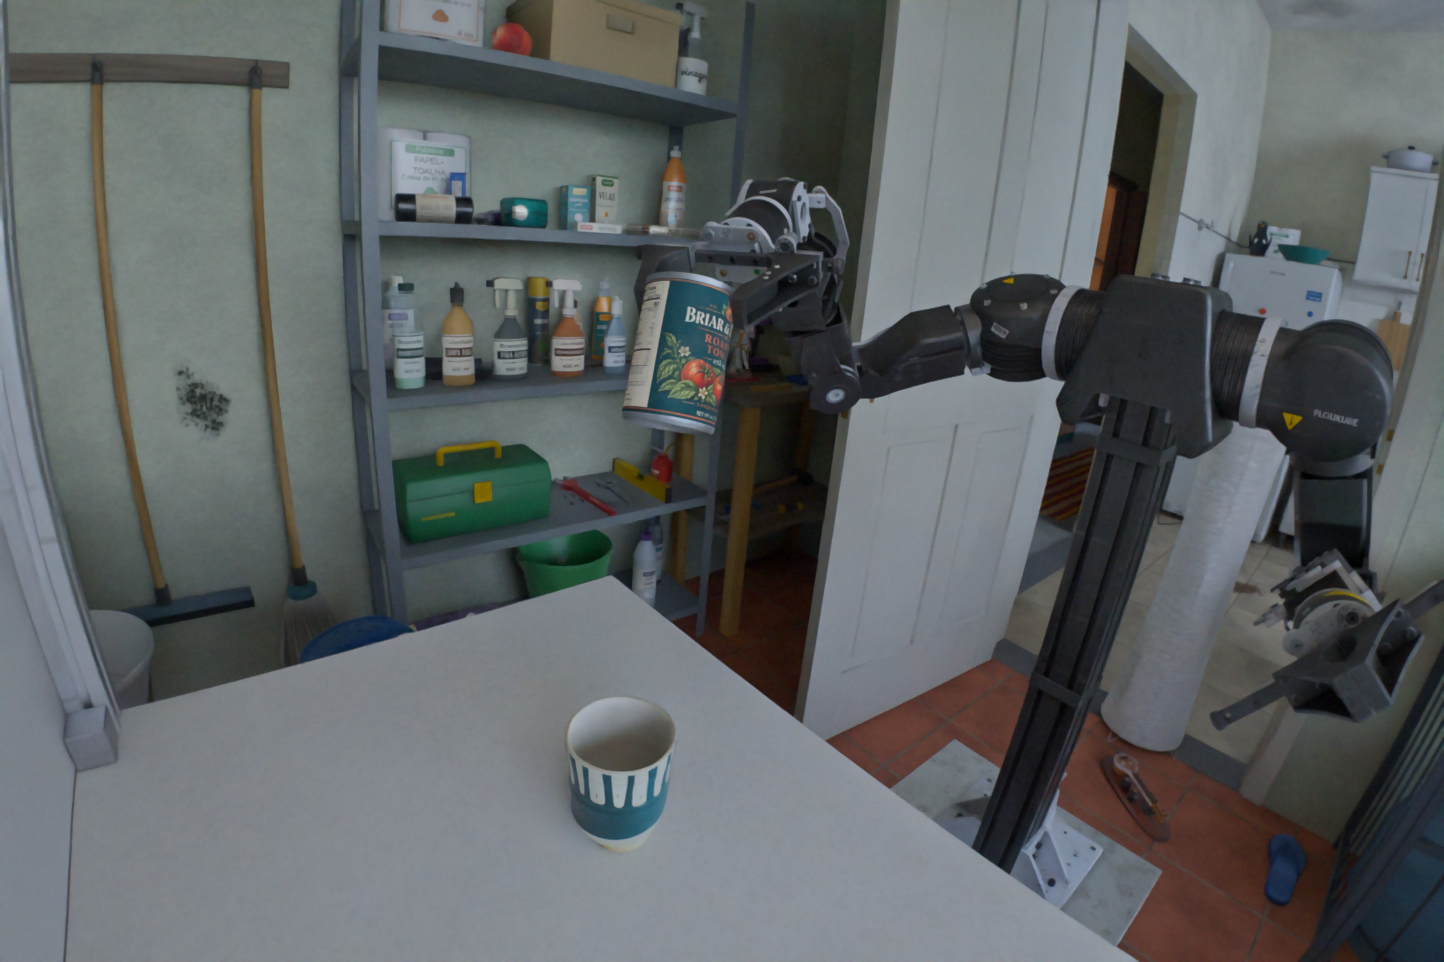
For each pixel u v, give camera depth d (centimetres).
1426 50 238.8
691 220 199.2
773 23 195.3
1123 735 164.8
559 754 54.2
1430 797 80.0
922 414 145.0
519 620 73.4
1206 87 243.5
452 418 171.1
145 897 34.2
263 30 117.8
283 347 140.4
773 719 60.9
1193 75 230.5
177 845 38.9
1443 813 88.8
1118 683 171.2
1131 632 224.6
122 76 102.8
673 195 174.5
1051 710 68.3
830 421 252.5
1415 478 111.1
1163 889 119.8
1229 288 302.8
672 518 226.2
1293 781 134.5
